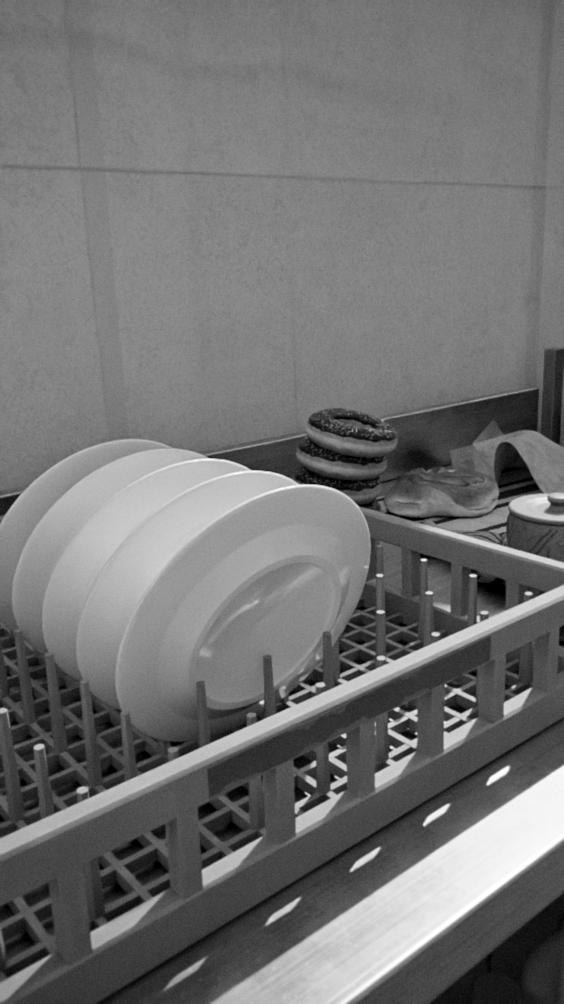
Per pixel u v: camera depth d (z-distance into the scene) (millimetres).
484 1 1385
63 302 1036
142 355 1116
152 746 591
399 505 1113
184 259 1125
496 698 567
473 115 1419
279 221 1213
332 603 577
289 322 1261
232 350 1201
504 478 1297
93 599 523
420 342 1450
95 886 432
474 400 1409
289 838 464
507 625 557
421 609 729
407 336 1429
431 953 430
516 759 579
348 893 463
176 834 413
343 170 1269
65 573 564
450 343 1493
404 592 788
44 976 380
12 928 437
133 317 1098
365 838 506
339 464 923
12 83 951
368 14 1250
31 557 604
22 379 1021
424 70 1337
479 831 509
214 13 1087
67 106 994
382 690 487
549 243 1619
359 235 1316
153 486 573
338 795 499
